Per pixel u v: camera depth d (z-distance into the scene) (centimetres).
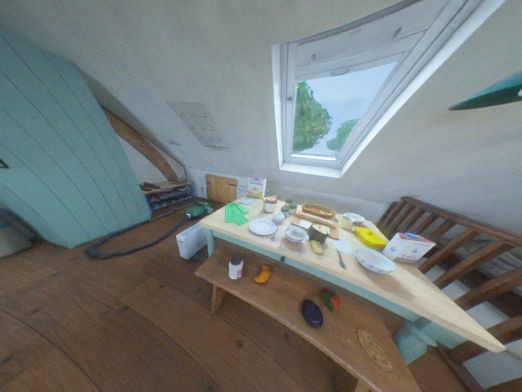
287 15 62.1
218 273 83.0
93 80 137.0
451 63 63.3
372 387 56.4
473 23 60.5
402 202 144.8
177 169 261.3
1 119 109.9
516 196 114.5
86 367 83.0
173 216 209.6
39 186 122.6
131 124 184.2
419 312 55.8
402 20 66.4
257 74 80.5
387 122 83.4
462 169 101.7
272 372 80.5
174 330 90.7
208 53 81.2
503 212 132.0
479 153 90.7
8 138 111.9
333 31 71.8
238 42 72.9
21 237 144.1
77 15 96.3
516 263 164.7
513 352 153.4
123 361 82.9
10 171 114.6
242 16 66.5
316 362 85.4
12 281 122.0
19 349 91.3
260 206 123.4
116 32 93.6
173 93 113.6
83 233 147.1
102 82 134.6
